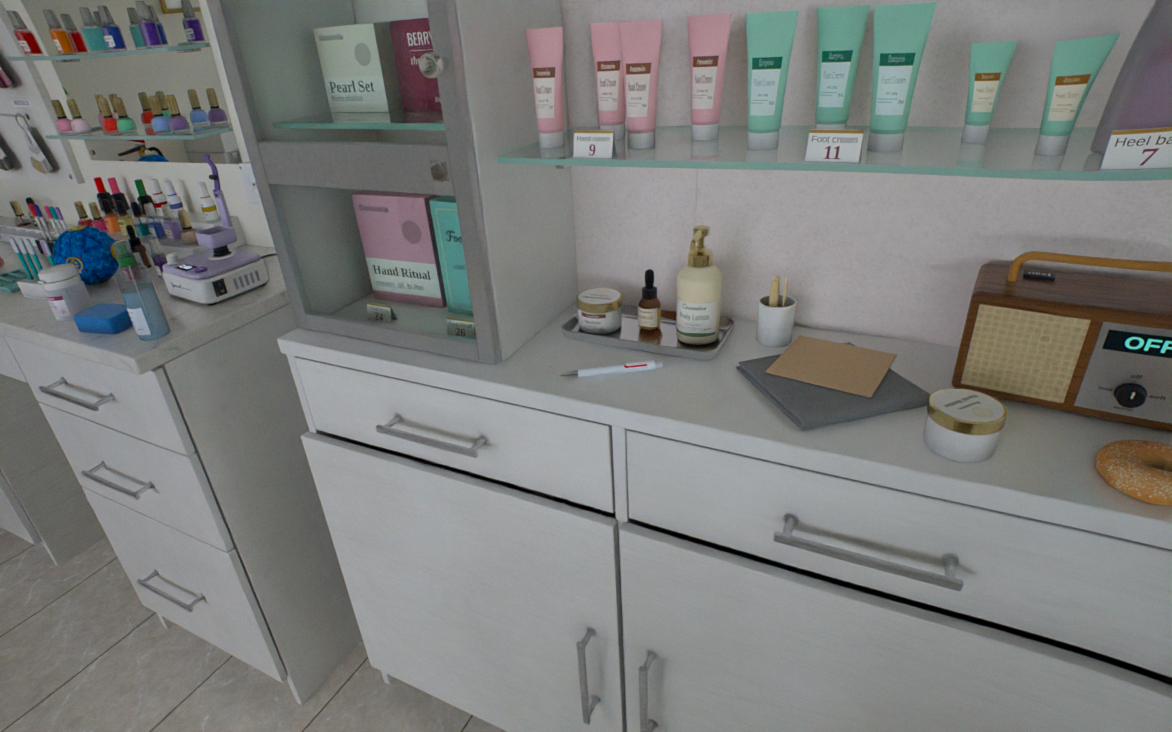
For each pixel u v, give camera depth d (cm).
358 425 108.5
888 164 82.2
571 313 107.8
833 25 70.4
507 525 99.1
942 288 85.7
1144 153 54.6
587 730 113.9
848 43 70.1
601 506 90.2
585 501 91.3
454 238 104.1
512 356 95.5
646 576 89.6
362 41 96.2
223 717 143.1
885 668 77.5
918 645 73.8
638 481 84.9
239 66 90.7
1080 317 67.7
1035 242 78.5
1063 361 70.1
